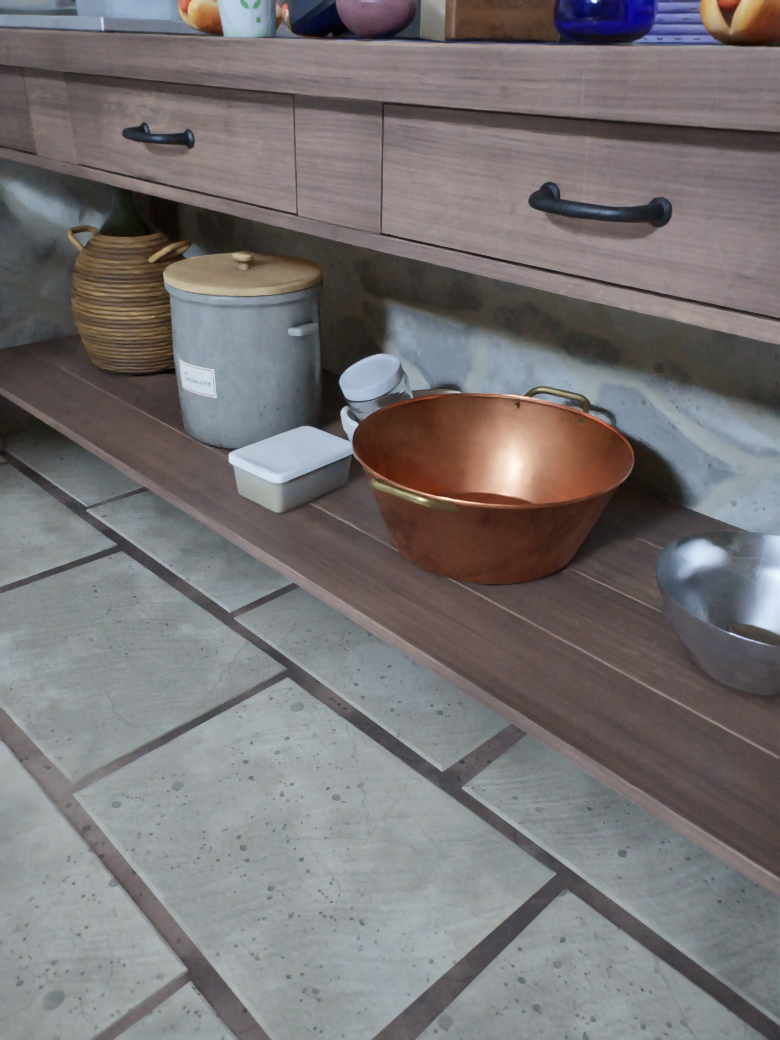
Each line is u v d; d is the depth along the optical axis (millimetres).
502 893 1021
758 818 812
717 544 1067
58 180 2044
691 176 625
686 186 630
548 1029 882
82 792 1140
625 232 675
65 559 1645
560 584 1156
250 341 1414
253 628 1467
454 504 1040
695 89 568
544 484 1339
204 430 1509
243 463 1307
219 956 944
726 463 1310
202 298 1384
